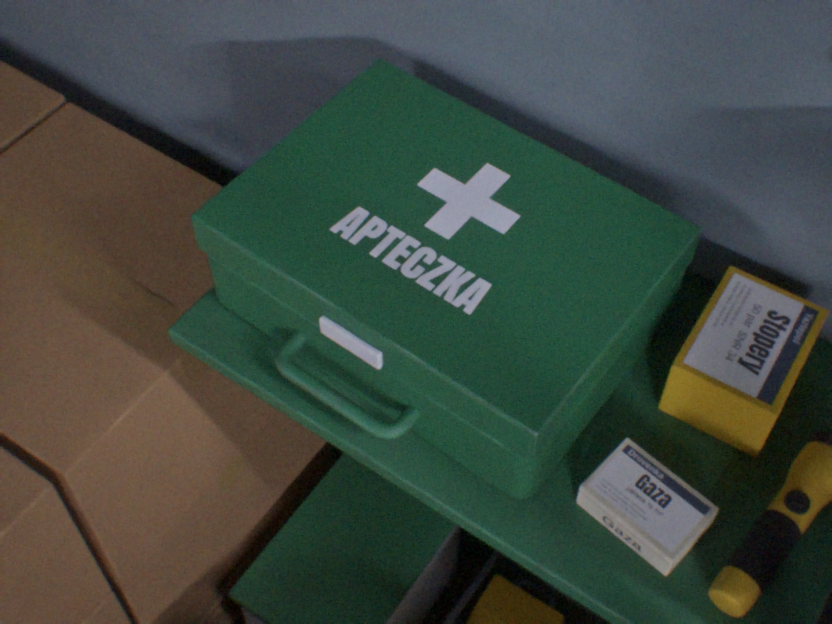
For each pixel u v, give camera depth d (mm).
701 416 931
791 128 872
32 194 1367
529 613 1642
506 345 849
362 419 889
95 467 1183
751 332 924
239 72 1277
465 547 1844
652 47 899
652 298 901
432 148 973
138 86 1436
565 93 992
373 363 875
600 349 849
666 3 861
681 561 873
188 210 1359
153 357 1227
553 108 1014
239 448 1468
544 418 811
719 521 895
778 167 907
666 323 1013
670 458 929
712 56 870
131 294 1278
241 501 1560
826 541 888
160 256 1315
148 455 1268
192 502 1429
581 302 876
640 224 927
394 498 1635
